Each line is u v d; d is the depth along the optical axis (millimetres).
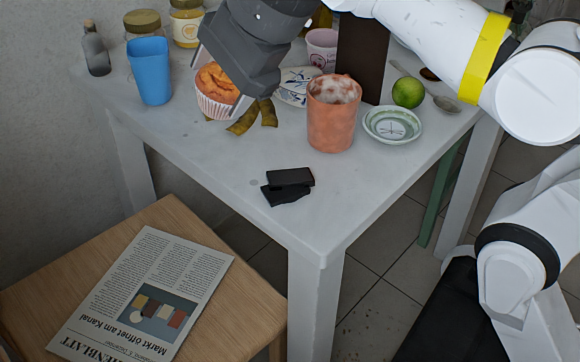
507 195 889
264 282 929
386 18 453
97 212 1135
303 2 500
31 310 849
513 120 396
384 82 928
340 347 1321
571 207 734
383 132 805
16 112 872
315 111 723
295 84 832
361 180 732
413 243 1599
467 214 1384
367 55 819
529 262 781
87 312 848
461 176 1331
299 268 726
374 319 1389
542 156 1965
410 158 776
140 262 933
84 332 821
